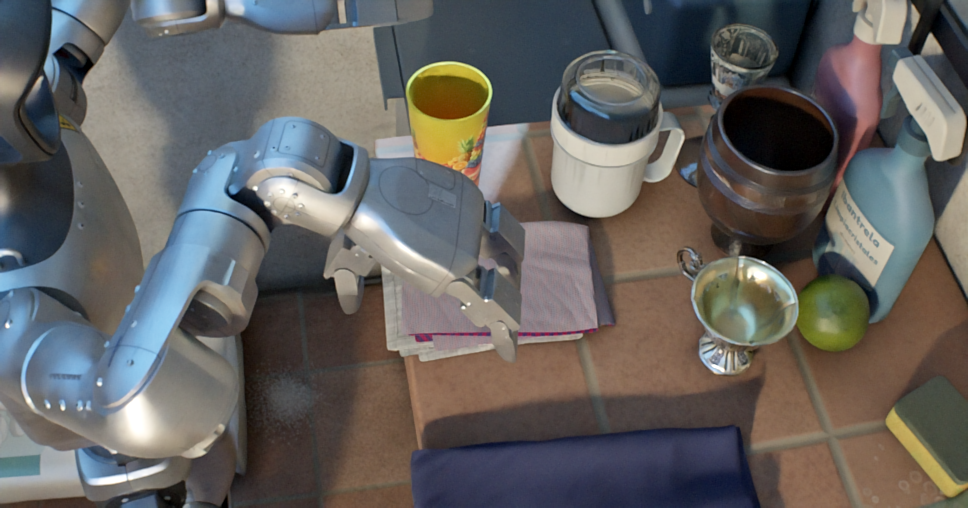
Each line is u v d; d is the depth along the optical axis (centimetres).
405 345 98.9
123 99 167.1
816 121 99.1
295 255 205.5
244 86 169.9
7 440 177.1
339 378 200.5
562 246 105.2
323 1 81.0
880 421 95.3
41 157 72.9
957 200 104.6
